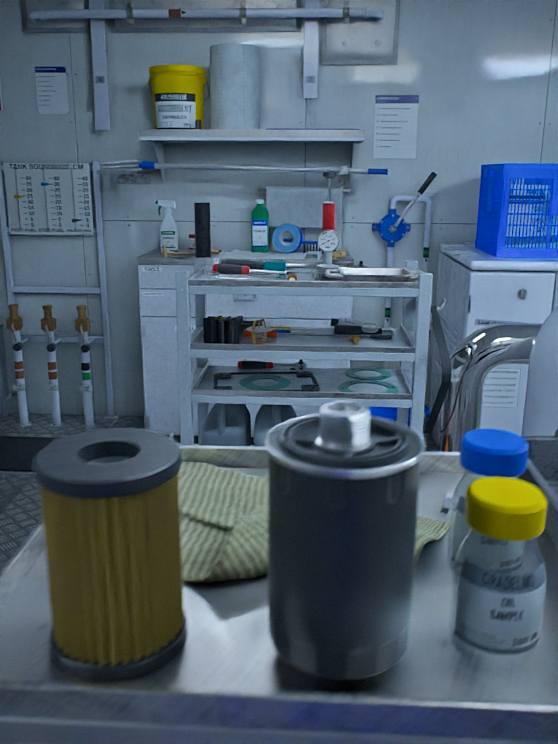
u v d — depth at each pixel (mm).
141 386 3812
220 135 3150
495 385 2890
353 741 327
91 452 374
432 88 3336
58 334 3761
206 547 482
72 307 3717
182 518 522
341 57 3308
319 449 345
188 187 3520
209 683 358
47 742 337
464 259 2898
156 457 356
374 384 1954
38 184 3521
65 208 3545
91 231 3569
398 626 352
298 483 327
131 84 3405
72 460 352
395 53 3293
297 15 3166
